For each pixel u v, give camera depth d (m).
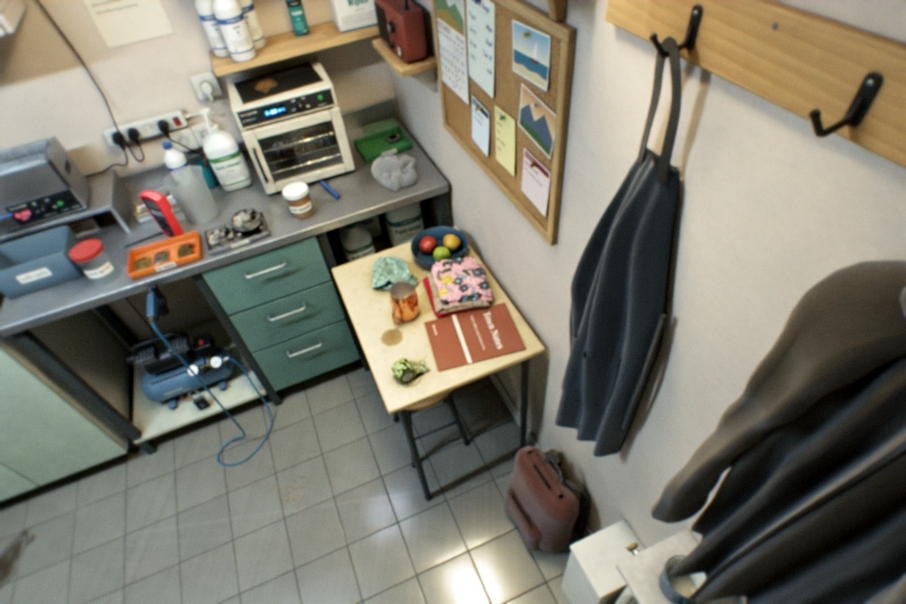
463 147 1.560
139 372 2.398
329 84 1.720
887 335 0.474
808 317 0.528
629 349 0.965
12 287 1.625
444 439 2.153
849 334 0.495
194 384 2.191
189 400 2.260
